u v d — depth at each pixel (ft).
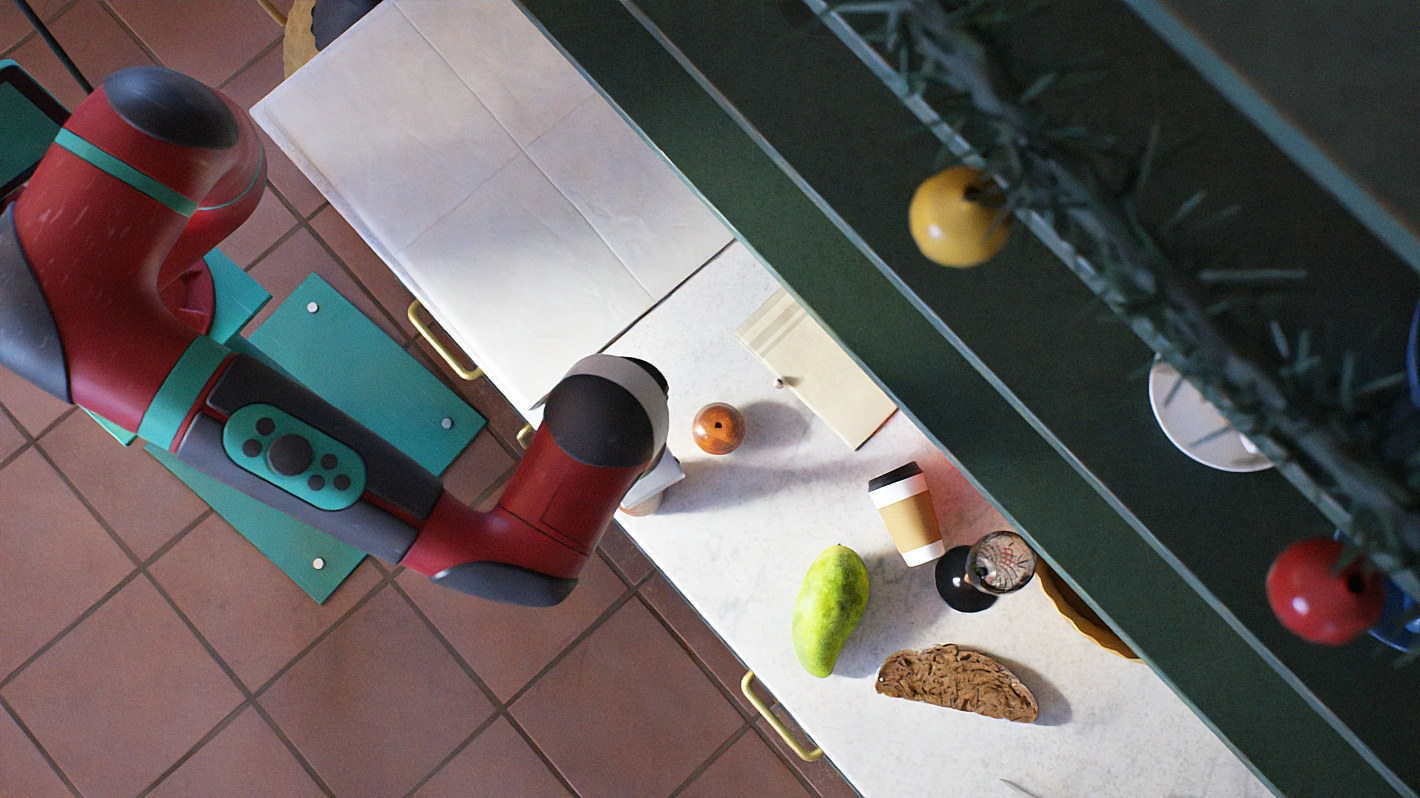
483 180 6.075
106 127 3.636
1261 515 3.679
